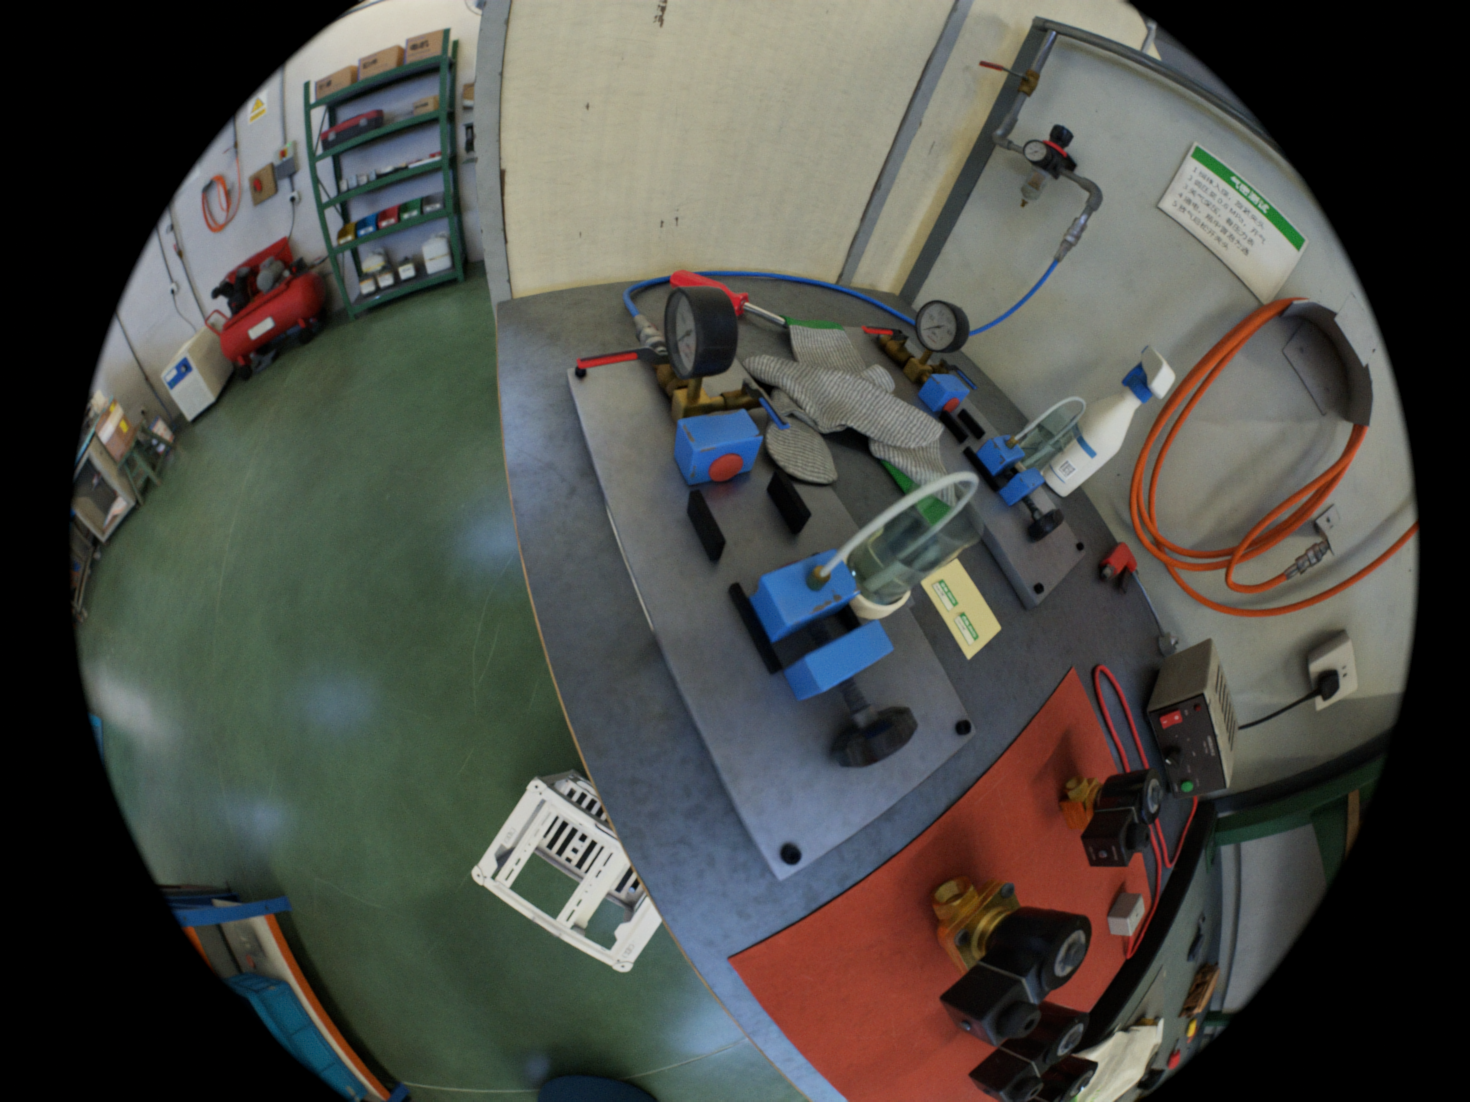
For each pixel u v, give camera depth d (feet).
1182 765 0.685
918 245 1.930
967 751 0.723
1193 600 1.052
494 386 4.351
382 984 0.910
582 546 0.769
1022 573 0.965
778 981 0.423
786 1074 0.291
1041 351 1.485
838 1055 0.322
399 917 1.446
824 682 0.570
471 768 2.379
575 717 0.609
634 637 0.705
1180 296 0.702
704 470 0.813
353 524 2.986
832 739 0.641
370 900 1.404
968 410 1.348
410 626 2.754
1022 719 0.789
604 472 0.811
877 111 1.013
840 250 1.829
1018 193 1.115
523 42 0.349
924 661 0.757
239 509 2.410
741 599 0.706
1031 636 0.924
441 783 2.231
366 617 2.635
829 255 1.842
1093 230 0.908
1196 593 0.990
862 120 1.061
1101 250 0.934
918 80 0.823
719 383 1.045
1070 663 0.914
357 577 2.766
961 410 1.268
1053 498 1.313
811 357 1.292
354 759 2.013
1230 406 0.684
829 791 0.593
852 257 1.875
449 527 3.305
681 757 0.618
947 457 1.133
